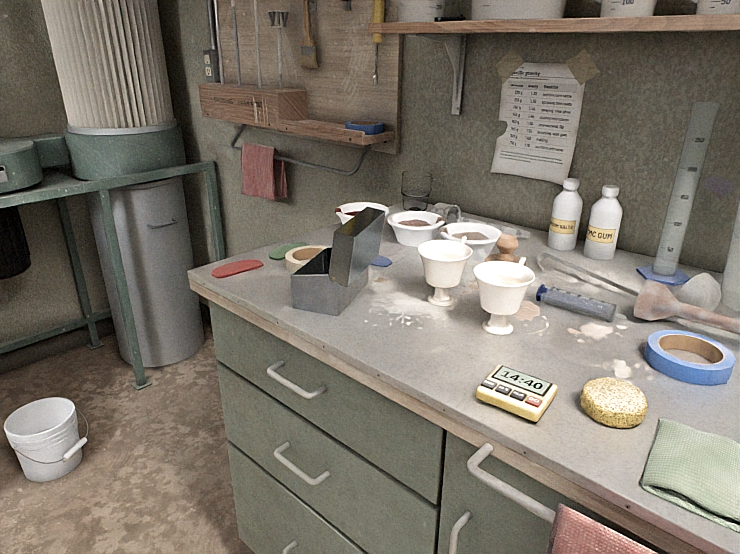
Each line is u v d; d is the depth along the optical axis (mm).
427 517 806
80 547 1487
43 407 1785
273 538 1214
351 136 1406
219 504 1619
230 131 2022
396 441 802
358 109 1530
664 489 540
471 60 1268
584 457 586
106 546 1489
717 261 1044
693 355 774
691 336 773
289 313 889
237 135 1904
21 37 1971
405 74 1407
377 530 911
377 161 1564
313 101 1645
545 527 653
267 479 1144
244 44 1787
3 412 2017
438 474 760
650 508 524
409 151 1473
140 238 2062
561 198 1117
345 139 1424
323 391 881
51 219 2214
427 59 1348
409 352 779
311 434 965
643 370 739
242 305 943
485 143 1308
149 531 1533
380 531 905
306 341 842
